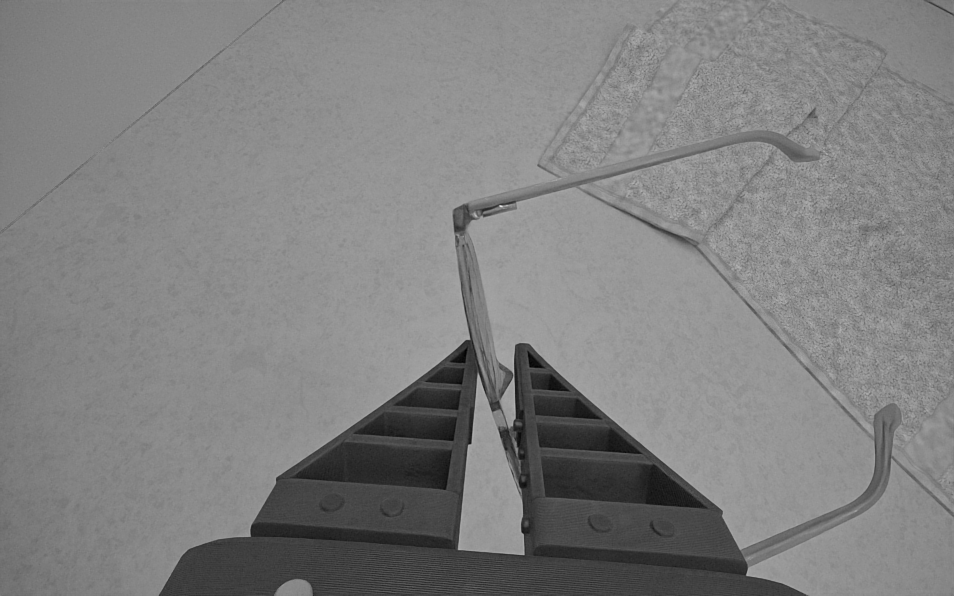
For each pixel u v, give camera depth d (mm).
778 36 550
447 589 78
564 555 94
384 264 411
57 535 322
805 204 464
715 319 426
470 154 458
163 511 333
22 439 339
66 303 373
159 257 393
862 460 396
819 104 499
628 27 494
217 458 347
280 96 458
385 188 436
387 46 492
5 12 312
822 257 454
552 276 423
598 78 501
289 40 481
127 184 412
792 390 411
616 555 93
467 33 509
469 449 367
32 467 334
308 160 438
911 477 395
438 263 417
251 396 364
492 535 349
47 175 393
